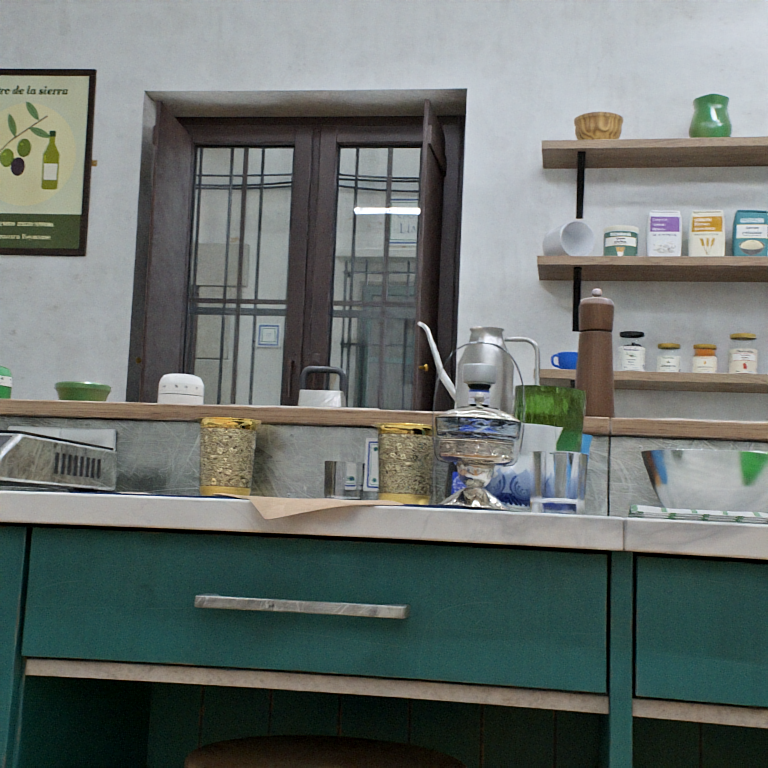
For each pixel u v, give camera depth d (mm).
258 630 1248
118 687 1569
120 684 1575
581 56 4186
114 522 1247
